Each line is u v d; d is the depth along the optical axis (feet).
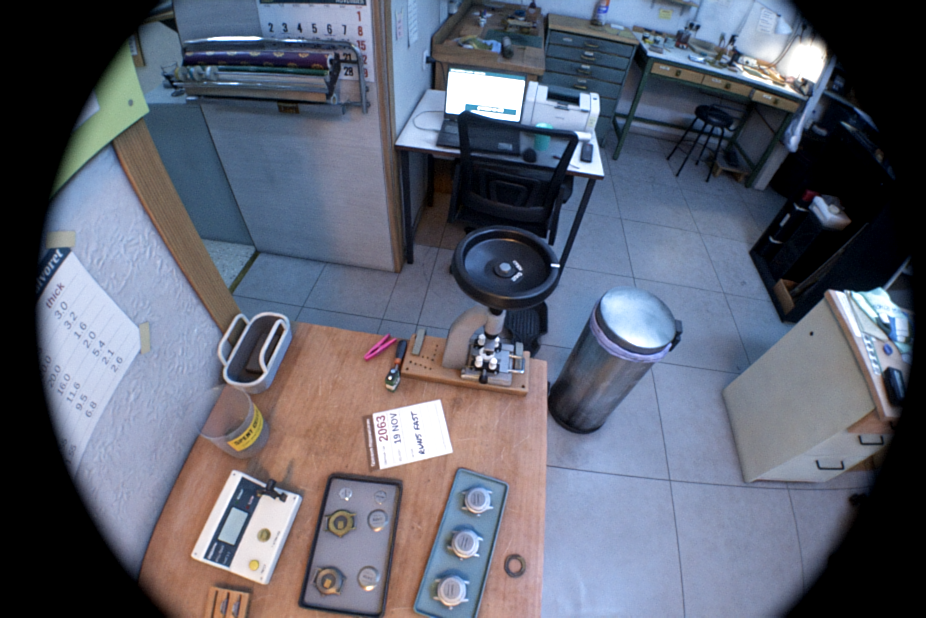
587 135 5.744
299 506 1.930
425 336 2.625
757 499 4.851
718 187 10.338
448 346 2.313
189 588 1.588
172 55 6.668
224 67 4.150
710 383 6.057
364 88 4.417
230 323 2.303
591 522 4.575
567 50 9.187
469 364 2.420
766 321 7.098
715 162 10.632
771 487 4.969
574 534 4.471
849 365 3.653
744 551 4.395
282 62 4.088
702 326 6.852
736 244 8.642
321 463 2.090
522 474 2.158
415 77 5.842
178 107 5.042
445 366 2.471
